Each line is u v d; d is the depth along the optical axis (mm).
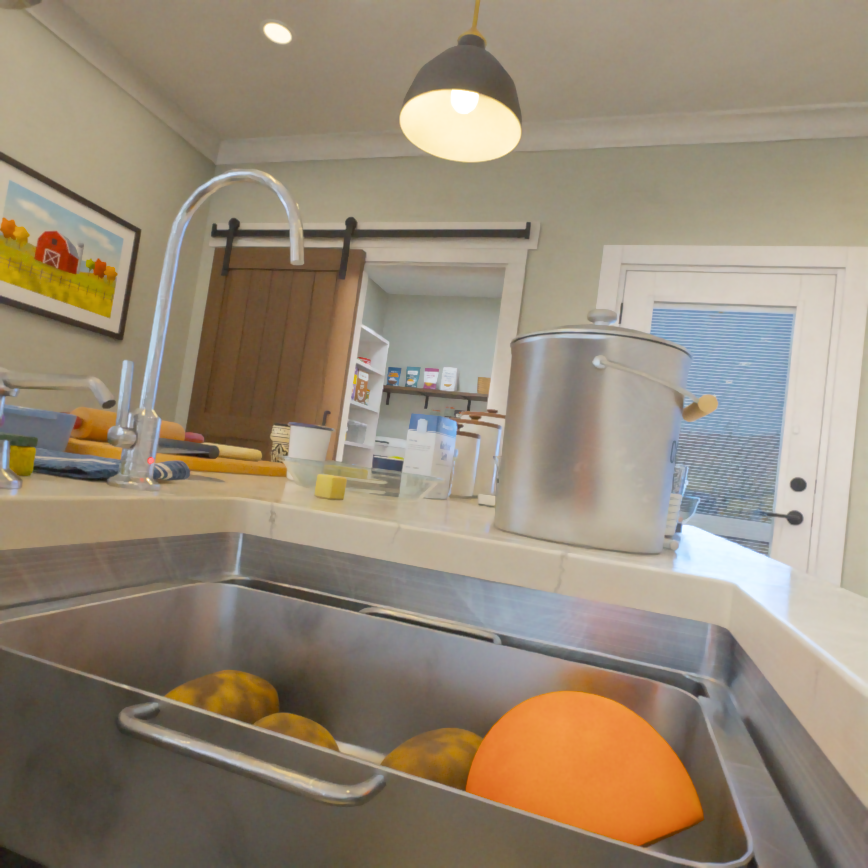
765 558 714
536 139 2990
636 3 2161
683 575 438
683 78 2507
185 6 2486
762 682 325
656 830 217
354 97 2950
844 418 2467
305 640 472
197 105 3211
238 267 3430
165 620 455
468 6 2281
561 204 2945
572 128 2913
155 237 3266
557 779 227
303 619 476
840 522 2436
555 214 2950
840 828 202
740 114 2655
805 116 2596
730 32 2233
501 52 2501
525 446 569
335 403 3150
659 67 2463
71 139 2744
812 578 536
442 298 6043
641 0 2145
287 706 467
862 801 178
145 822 268
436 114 1410
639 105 2717
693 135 2758
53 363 2784
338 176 3361
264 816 248
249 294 3402
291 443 1024
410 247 3158
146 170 3160
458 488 1303
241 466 1017
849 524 2441
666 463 557
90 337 2954
